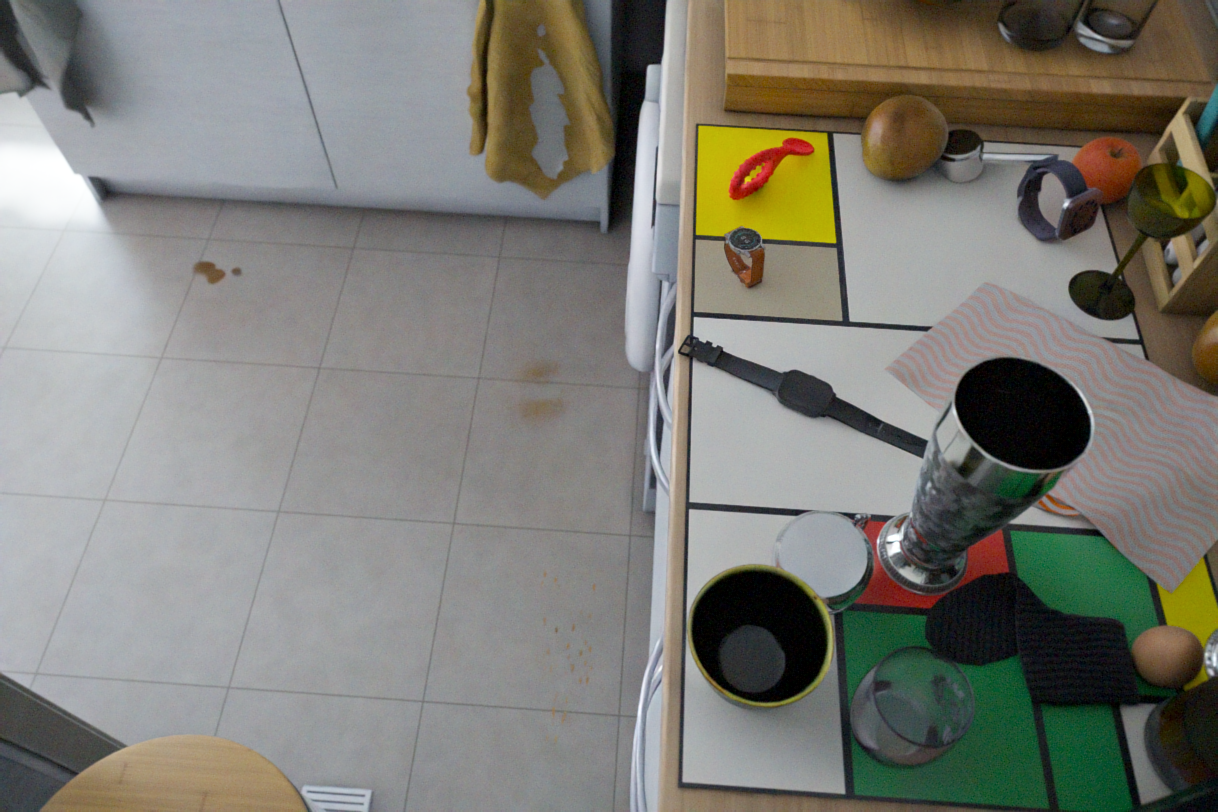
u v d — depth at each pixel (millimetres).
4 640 1633
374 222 2171
